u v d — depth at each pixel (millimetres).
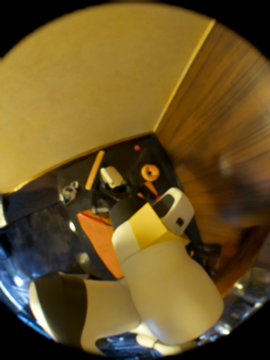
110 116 380
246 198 203
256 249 108
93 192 239
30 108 169
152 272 81
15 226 1040
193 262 86
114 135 521
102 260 456
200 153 330
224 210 296
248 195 195
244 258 117
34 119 210
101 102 295
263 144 119
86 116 325
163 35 94
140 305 58
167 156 530
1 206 334
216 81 148
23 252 963
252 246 126
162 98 370
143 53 156
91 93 244
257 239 129
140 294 66
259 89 61
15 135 200
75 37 58
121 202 182
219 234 336
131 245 110
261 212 153
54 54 76
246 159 179
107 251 471
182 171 465
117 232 136
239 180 217
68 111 265
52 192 819
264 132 105
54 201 1121
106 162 563
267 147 111
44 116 226
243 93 106
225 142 224
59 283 55
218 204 319
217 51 74
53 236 1167
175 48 139
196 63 153
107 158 568
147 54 161
